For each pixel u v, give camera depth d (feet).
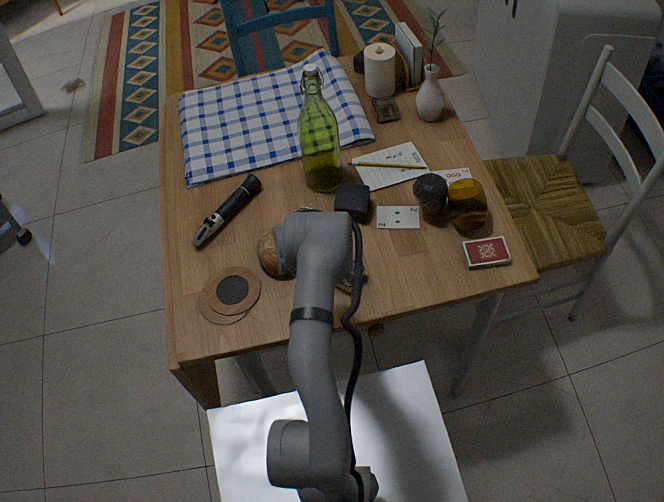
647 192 3.977
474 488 5.005
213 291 3.523
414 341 5.929
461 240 3.634
